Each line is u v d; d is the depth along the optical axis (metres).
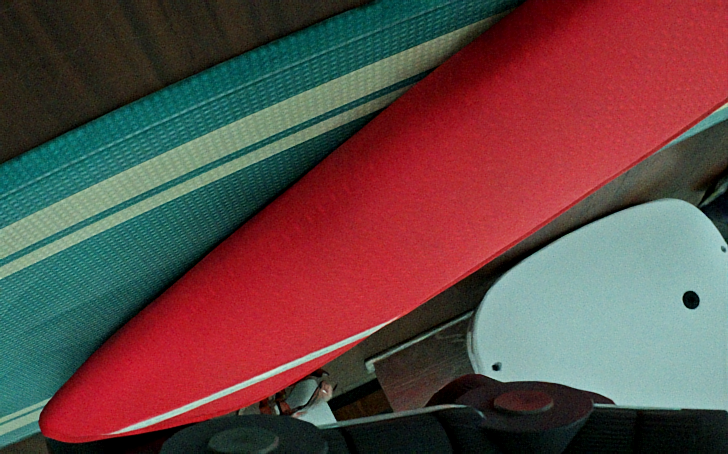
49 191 0.216
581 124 0.263
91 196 0.230
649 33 0.226
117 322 0.334
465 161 0.253
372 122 0.252
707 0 0.221
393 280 0.323
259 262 0.270
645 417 0.112
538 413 0.117
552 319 0.559
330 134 0.265
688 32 0.235
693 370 0.549
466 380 0.174
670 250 0.580
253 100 0.224
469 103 0.232
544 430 0.111
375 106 0.261
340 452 0.109
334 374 0.689
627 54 0.232
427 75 0.245
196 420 0.400
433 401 0.173
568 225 0.568
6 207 0.213
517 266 0.572
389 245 0.285
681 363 0.551
